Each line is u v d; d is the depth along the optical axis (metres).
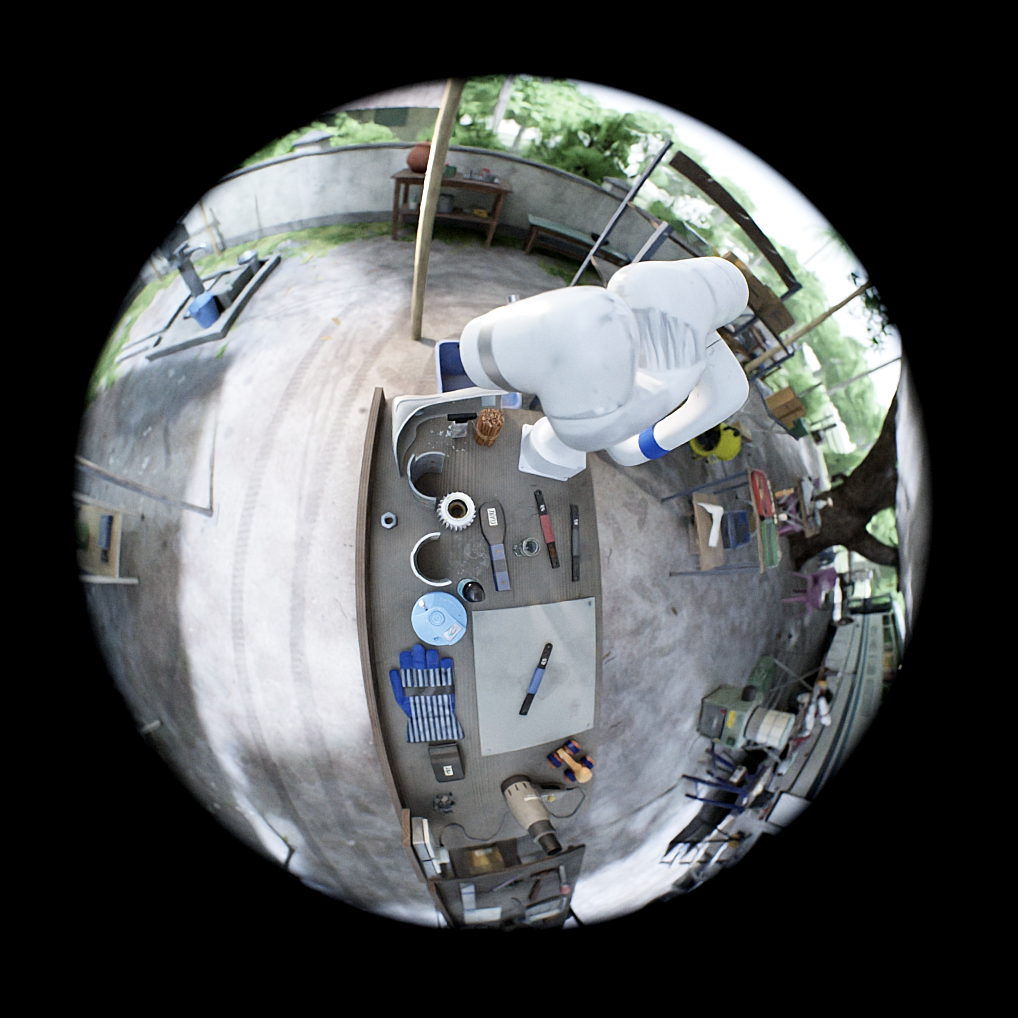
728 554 1.973
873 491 1.213
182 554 0.803
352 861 0.504
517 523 0.607
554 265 2.245
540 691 0.522
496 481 0.615
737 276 0.133
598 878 0.782
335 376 1.318
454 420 0.518
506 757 0.464
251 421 1.103
